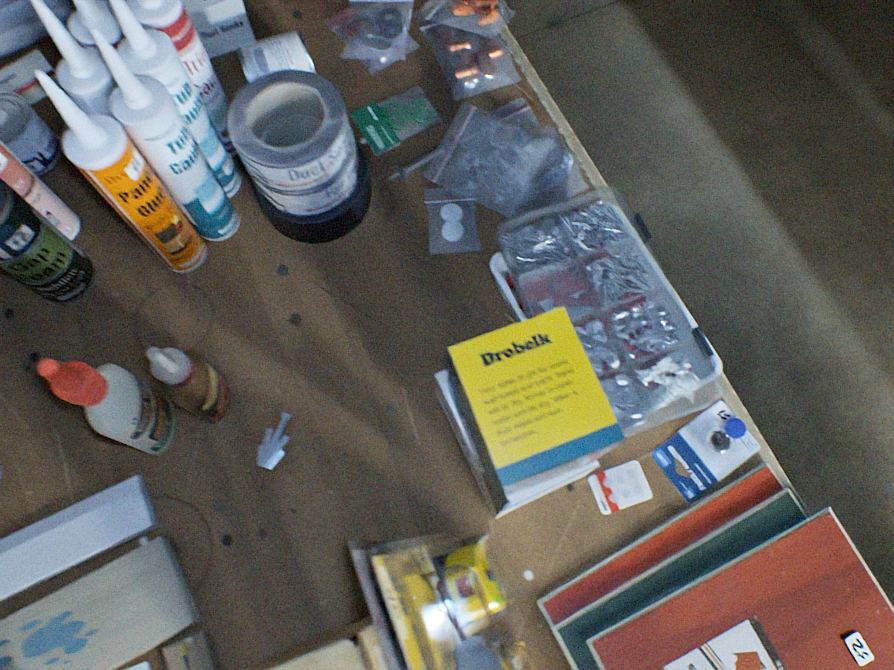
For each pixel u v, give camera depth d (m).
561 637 0.618
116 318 0.737
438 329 0.733
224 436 0.694
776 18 2.037
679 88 1.947
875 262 1.761
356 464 0.684
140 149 0.607
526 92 0.838
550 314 0.528
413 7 0.884
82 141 0.547
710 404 0.705
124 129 0.585
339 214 0.727
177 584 0.627
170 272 0.756
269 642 0.628
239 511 0.668
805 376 1.656
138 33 0.566
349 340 0.729
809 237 1.785
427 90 0.839
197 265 0.756
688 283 1.740
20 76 0.811
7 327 0.733
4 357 0.722
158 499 0.672
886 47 2.002
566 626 0.621
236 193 0.790
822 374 1.658
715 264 1.758
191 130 0.667
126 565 0.633
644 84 1.951
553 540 0.660
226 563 0.652
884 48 2.000
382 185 0.793
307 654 0.346
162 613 0.619
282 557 0.654
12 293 0.747
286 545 0.658
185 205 0.694
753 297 1.727
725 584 0.627
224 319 0.737
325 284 0.751
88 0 0.577
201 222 0.727
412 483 0.678
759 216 1.806
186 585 0.642
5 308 0.741
